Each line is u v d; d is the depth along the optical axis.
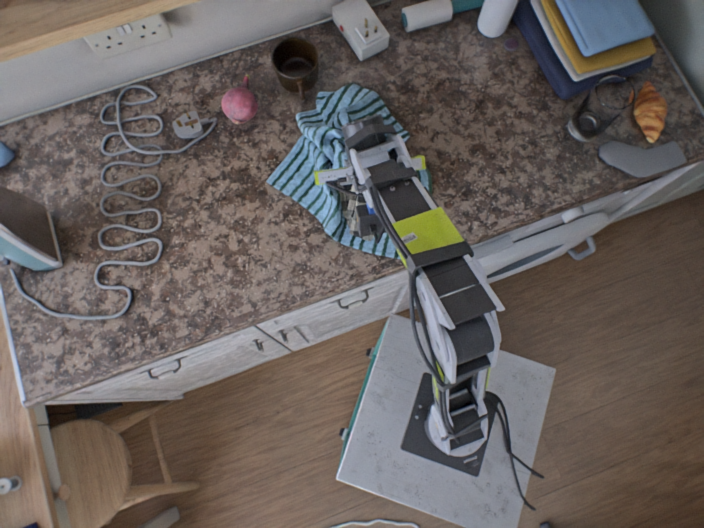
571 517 1.770
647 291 1.959
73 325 1.017
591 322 1.931
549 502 1.781
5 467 1.104
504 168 1.098
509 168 1.098
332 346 1.909
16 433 1.121
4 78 1.018
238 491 1.789
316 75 1.116
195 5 1.019
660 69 1.156
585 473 1.804
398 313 1.939
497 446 0.931
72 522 1.354
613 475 1.802
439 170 1.097
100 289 1.035
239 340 1.171
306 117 1.113
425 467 0.923
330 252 1.053
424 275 0.582
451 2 1.158
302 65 1.150
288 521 1.766
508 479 0.918
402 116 1.128
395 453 0.928
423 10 1.136
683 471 1.805
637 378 1.882
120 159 1.103
